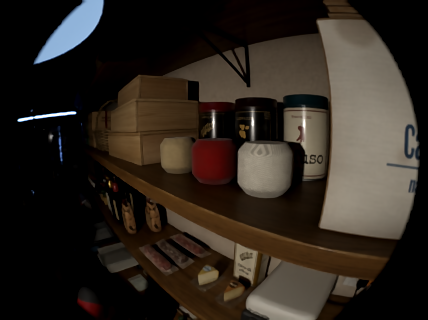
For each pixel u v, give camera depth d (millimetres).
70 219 2958
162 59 560
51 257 1584
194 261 597
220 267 563
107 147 725
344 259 101
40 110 3686
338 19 99
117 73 632
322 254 116
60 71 1744
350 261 97
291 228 155
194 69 626
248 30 368
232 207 212
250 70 475
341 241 117
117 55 452
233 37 413
